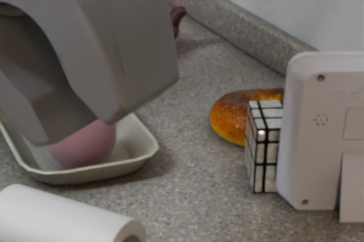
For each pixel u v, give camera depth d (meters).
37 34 0.490
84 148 0.726
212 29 1.067
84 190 0.740
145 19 0.462
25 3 0.434
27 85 0.469
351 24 0.844
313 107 0.648
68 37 0.432
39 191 0.634
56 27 0.432
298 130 0.662
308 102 0.646
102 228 0.591
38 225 0.609
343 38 0.861
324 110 0.650
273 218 0.696
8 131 0.806
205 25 1.082
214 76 0.949
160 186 0.744
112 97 0.442
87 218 0.600
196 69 0.967
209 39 1.048
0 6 0.456
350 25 0.846
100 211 0.607
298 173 0.685
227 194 0.730
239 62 0.983
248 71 0.960
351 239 0.668
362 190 0.684
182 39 1.050
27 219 0.614
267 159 0.714
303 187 0.693
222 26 1.043
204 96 0.904
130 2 0.455
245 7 1.020
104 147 0.735
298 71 0.641
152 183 0.748
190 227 0.687
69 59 0.438
